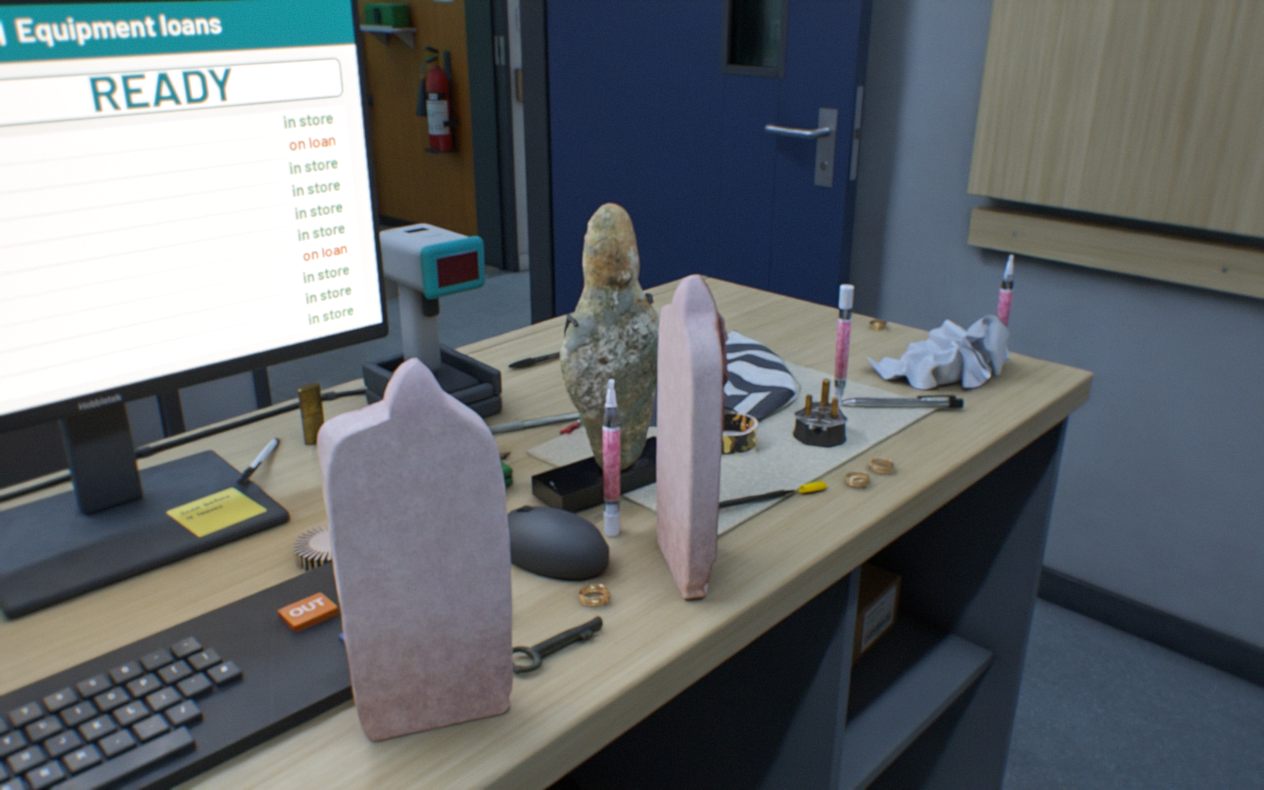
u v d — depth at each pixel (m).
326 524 0.852
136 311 0.822
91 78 0.754
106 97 0.764
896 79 2.291
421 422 0.562
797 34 2.263
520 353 1.265
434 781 0.599
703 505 0.732
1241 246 1.890
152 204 0.807
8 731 0.610
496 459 0.585
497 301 4.539
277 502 0.891
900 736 1.230
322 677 0.668
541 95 2.940
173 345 0.850
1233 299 1.940
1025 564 1.313
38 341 0.780
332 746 0.627
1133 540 2.206
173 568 0.814
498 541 0.605
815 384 1.159
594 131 2.781
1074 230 2.062
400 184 5.683
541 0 2.835
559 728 0.641
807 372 1.193
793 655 0.999
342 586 0.584
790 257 2.443
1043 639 2.243
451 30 5.014
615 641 0.723
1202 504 2.085
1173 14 1.810
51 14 0.725
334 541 0.573
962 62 2.176
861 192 2.432
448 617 0.613
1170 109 1.853
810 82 2.274
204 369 0.874
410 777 0.602
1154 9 1.828
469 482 0.584
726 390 1.132
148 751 0.598
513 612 0.756
